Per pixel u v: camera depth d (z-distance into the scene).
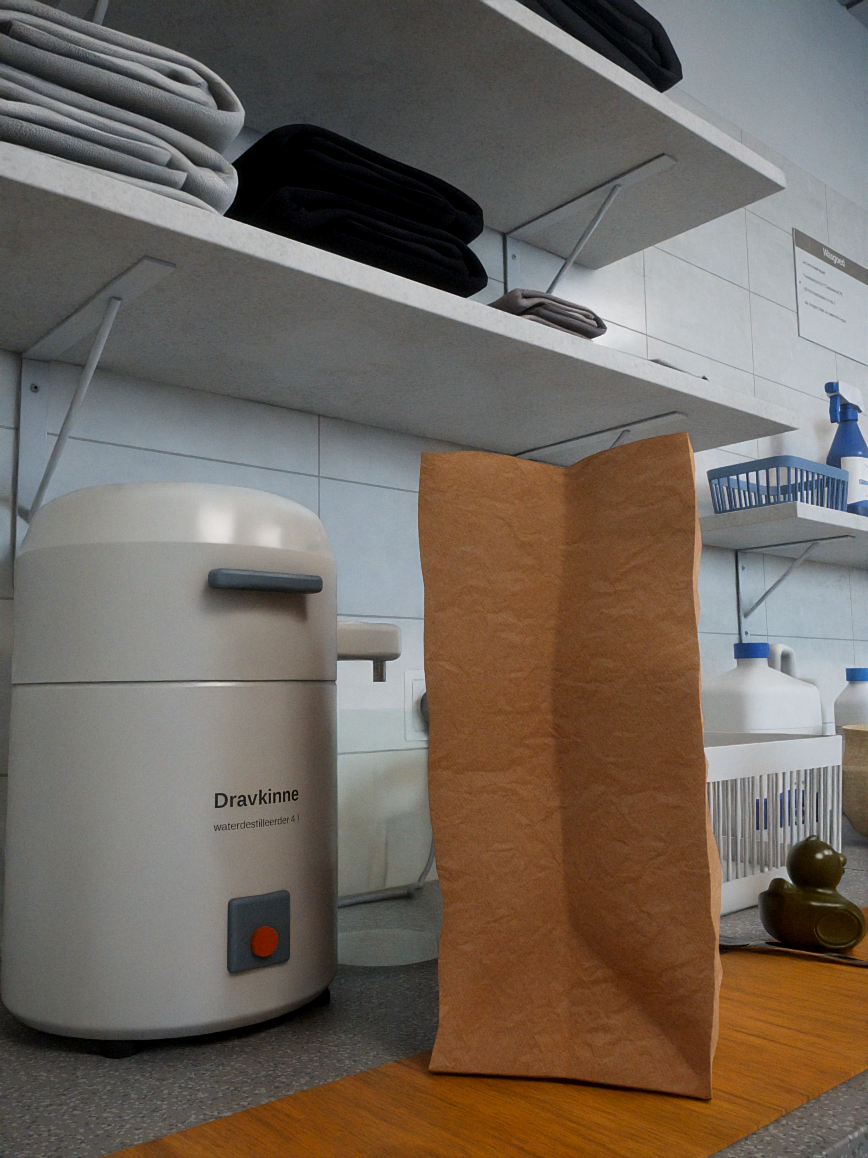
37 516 0.667
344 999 0.691
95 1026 0.584
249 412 1.015
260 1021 0.615
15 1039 0.619
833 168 1.973
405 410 1.056
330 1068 0.565
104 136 0.685
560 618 0.569
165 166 0.733
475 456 0.580
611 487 0.561
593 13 1.014
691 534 0.536
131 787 0.598
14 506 0.851
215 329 0.813
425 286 0.781
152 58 0.718
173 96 0.715
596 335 1.078
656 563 0.542
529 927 0.554
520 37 0.906
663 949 0.525
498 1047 0.543
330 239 0.822
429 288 0.783
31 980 0.606
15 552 0.842
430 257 0.881
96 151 0.687
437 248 0.900
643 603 0.542
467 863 0.556
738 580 1.581
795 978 0.717
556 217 1.244
